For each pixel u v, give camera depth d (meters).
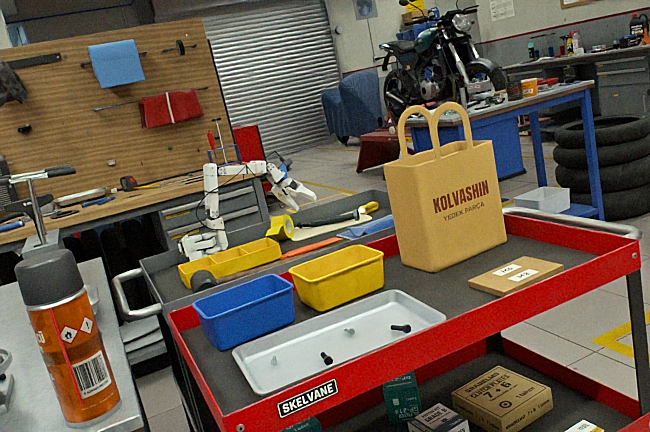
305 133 10.896
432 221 1.139
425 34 5.394
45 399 0.771
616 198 3.587
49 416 0.722
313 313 1.083
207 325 1.004
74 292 0.663
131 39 2.883
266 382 0.867
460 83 5.284
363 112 9.257
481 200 1.199
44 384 0.818
